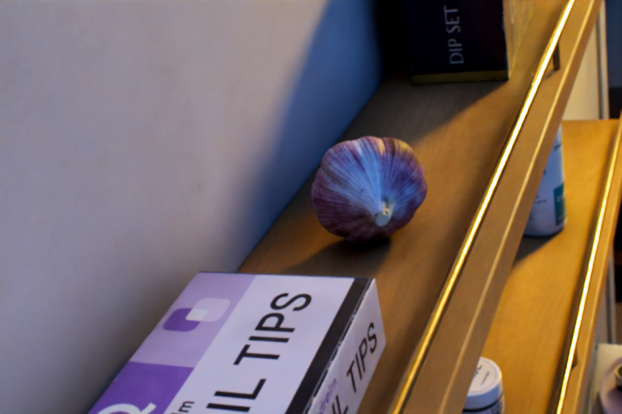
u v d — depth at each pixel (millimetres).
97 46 366
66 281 352
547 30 705
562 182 913
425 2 623
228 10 463
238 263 479
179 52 422
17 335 328
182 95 425
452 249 454
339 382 342
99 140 369
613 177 1011
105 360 376
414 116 607
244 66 480
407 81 665
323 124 579
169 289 419
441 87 643
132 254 391
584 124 1140
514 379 750
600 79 1900
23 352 331
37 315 337
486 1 609
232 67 468
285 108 527
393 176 445
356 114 631
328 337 349
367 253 465
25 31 328
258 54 494
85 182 361
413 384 335
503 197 490
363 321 367
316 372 332
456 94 627
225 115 463
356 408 360
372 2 655
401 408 323
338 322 357
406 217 459
